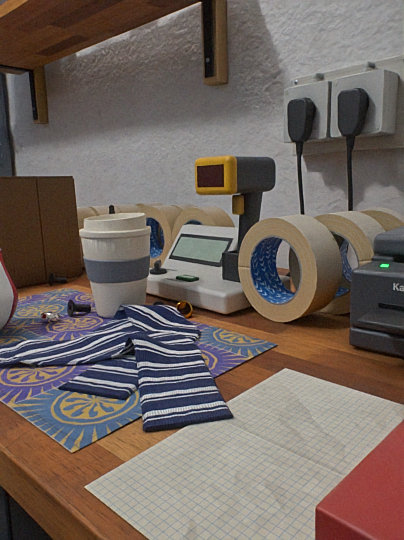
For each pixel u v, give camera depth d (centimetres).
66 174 143.5
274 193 91.1
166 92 107.3
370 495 16.0
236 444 29.4
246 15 89.1
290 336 49.1
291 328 51.7
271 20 85.5
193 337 48.3
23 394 37.6
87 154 133.9
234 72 93.2
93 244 54.7
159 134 110.9
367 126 67.4
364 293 43.1
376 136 71.8
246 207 61.5
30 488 27.5
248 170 56.8
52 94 142.8
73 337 50.8
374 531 14.4
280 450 28.6
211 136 100.0
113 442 30.3
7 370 42.7
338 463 27.1
